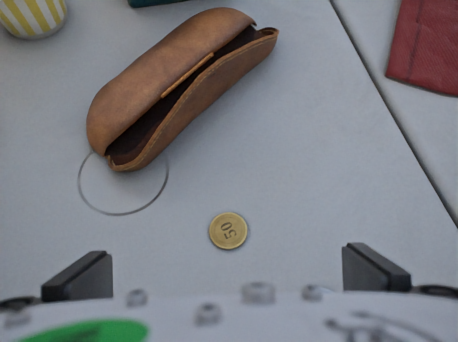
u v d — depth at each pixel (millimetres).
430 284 104
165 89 283
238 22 309
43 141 293
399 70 305
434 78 299
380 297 77
